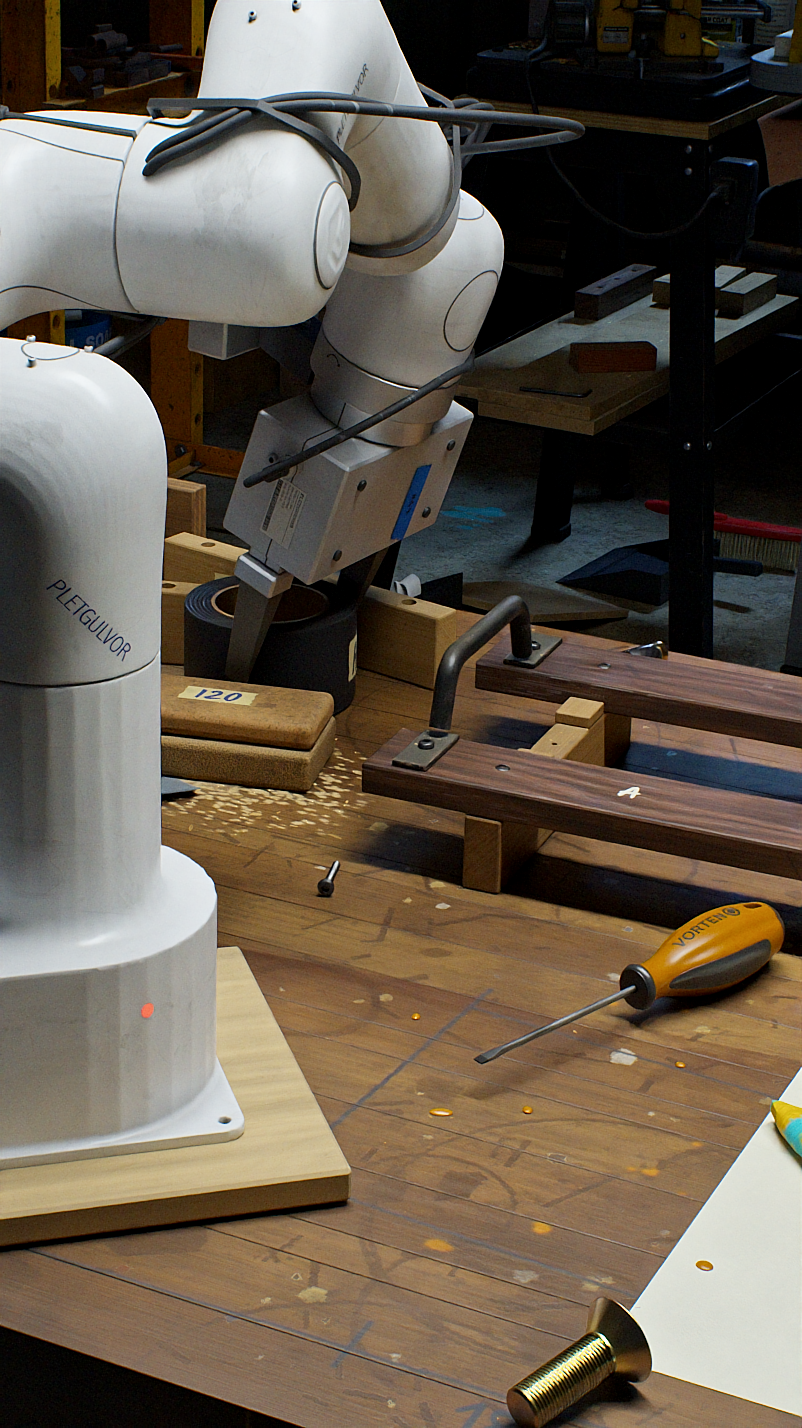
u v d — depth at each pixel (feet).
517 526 15.636
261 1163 3.419
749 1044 3.845
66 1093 3.387
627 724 4.793
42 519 3.210
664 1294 3.267
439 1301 3.242
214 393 17.579
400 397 4.573
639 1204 3.451
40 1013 3.340
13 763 3.323
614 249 15.990
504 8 16.560
